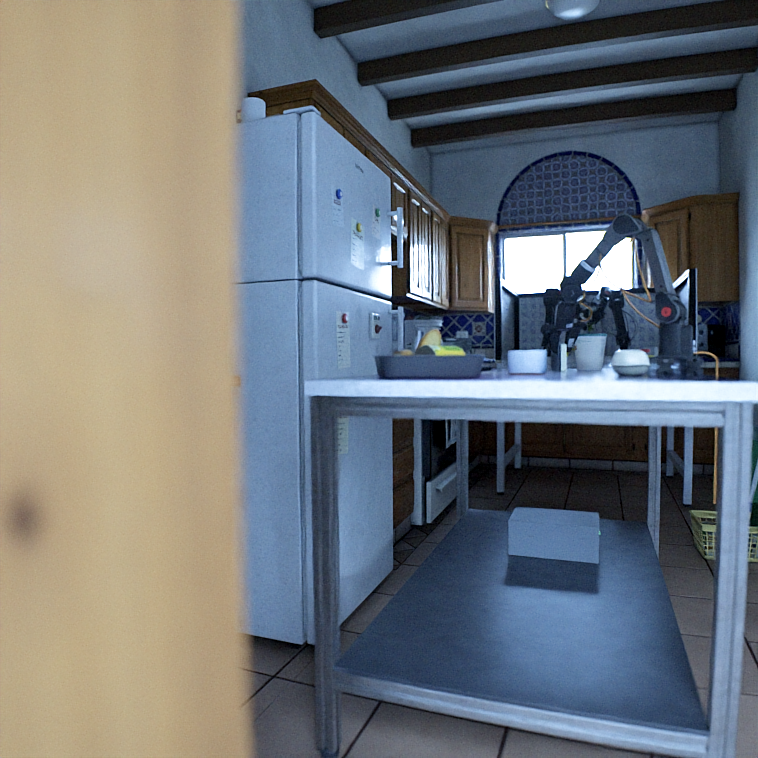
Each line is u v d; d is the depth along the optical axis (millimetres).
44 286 213
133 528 257
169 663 278
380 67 3820
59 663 217
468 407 1143
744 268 4083
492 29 3469
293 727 1392
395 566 2529
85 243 231
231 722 327
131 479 256
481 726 1389
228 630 326
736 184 4252
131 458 256
